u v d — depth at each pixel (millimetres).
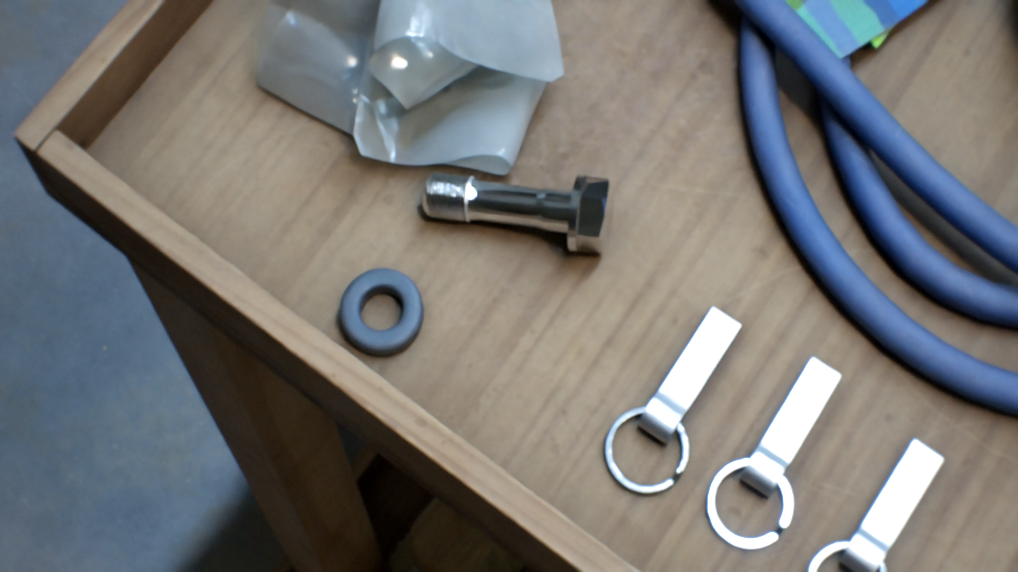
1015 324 618
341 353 595
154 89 668
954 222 621
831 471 607
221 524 1399
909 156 625
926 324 626
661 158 652
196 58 672
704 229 642
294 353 596
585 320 630
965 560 594
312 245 642
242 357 782
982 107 658
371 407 587
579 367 623
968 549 596
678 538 600
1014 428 611
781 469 599
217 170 654
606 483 607
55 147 626
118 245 653
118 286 1477
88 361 1452
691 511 603
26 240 1494
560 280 635
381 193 649
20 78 1553
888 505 596
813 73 636
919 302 629
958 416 613
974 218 616
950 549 596
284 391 854
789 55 642
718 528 598
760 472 598
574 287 634
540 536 570
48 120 630
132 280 1478
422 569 1154
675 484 607
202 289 613
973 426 612
